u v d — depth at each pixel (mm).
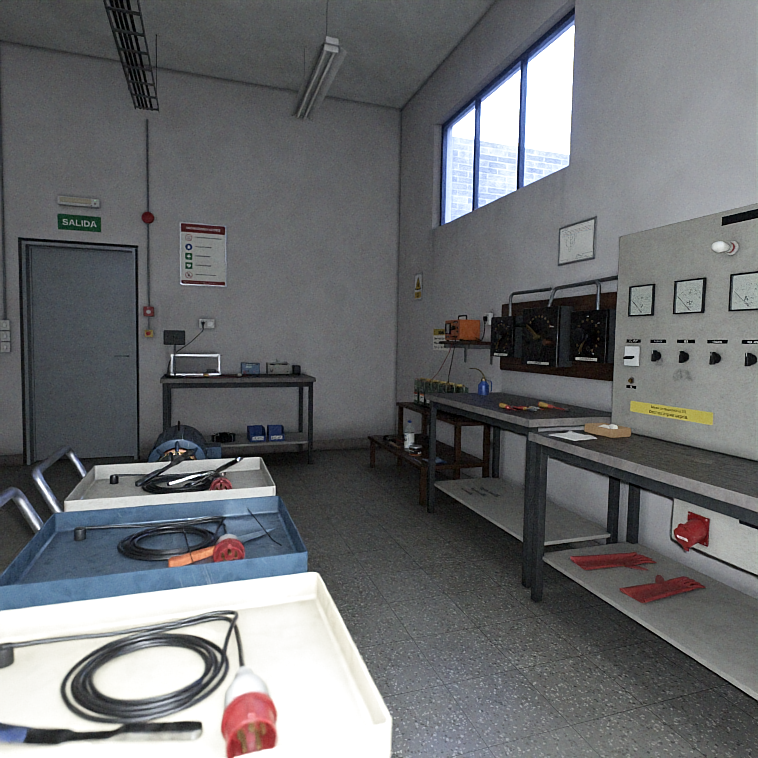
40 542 1136
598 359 2746
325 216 5622
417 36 4425
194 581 975
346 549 3036
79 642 799
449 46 4566
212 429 5390
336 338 5747
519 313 3625
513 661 1994
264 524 1323
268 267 5466
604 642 2133
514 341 3516
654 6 2564
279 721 641
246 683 625
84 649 781
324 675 731
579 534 2736
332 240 5663
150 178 5057
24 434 4903
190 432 3274
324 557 2919
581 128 3060
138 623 855
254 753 583
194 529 1255
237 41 4547
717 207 2253
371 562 2864
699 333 2115
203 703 670
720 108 2239
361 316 5822
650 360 2347
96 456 5192
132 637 807
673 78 2462
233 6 4069
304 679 721
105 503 1365
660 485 1786
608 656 2037
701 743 1599
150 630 823
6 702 666
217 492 1454
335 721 643
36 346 4967
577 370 3066
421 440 4848
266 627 850
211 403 5371
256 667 746
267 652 782
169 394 5171
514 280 3721
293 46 4609
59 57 4755
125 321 5197
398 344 5929
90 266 5069
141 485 1643
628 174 2723
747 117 2128
